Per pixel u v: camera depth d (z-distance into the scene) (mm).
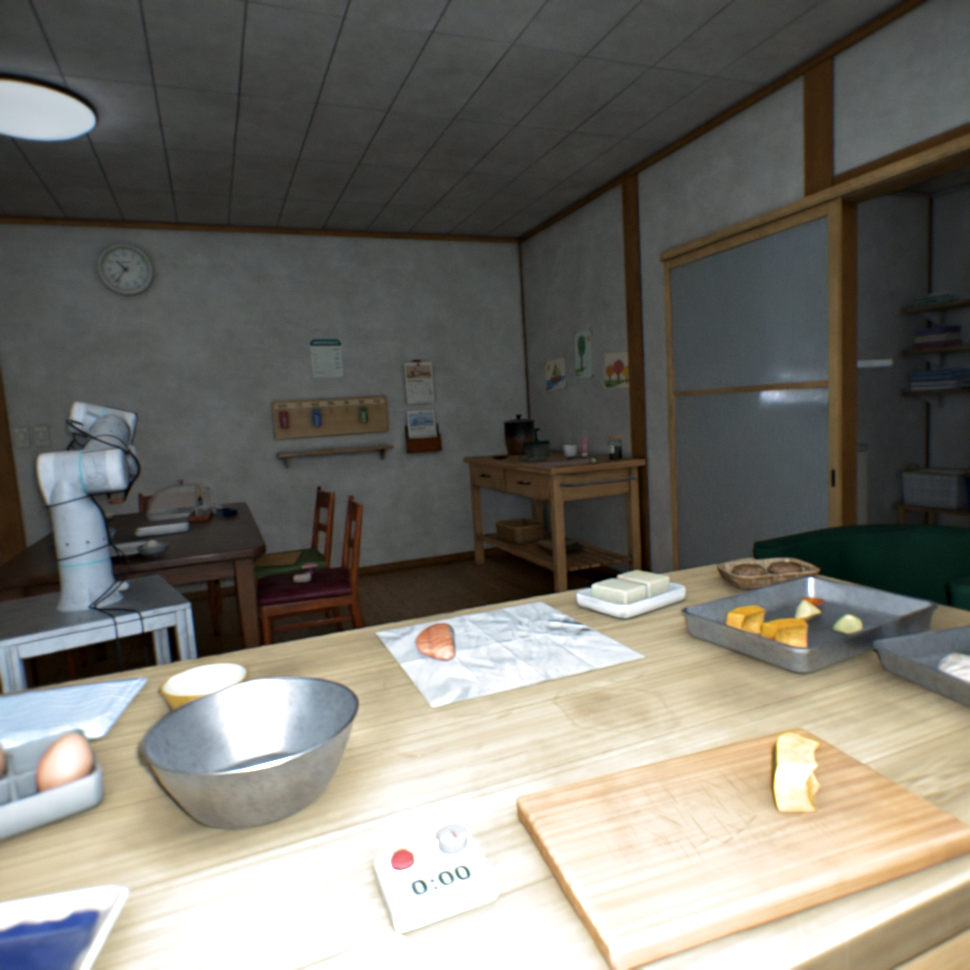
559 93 2875
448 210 4448
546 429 5211
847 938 415
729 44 2559
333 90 2725
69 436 4244
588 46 2510
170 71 2503
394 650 963
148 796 621
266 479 4723
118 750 714
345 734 591
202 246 4444
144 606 1788
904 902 438
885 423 4809
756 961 399
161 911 472
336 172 3635
